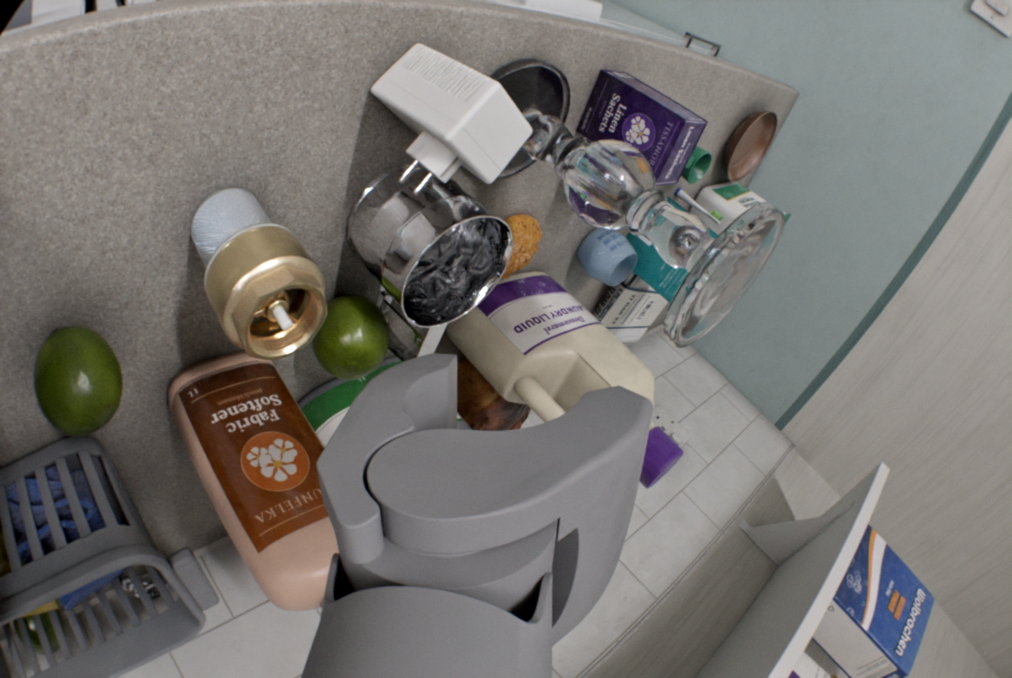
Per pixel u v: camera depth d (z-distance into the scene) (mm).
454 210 395
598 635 693
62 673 318
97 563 265
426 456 154
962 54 612
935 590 934
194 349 392
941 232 768
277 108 307
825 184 903
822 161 891
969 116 651
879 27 703
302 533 343
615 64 502
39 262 236
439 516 132
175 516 503
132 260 297
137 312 326
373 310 461
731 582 833
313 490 370
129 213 273
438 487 142
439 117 315
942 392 849
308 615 584
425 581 128
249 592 573
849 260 920
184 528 529
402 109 329
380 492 138
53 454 310
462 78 319
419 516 131
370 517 129
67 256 252
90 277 276
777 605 674
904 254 835
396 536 137
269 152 327
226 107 278
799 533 845
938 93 678
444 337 659
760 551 898
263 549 327
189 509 515
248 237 283
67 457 336
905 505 959
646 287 930
